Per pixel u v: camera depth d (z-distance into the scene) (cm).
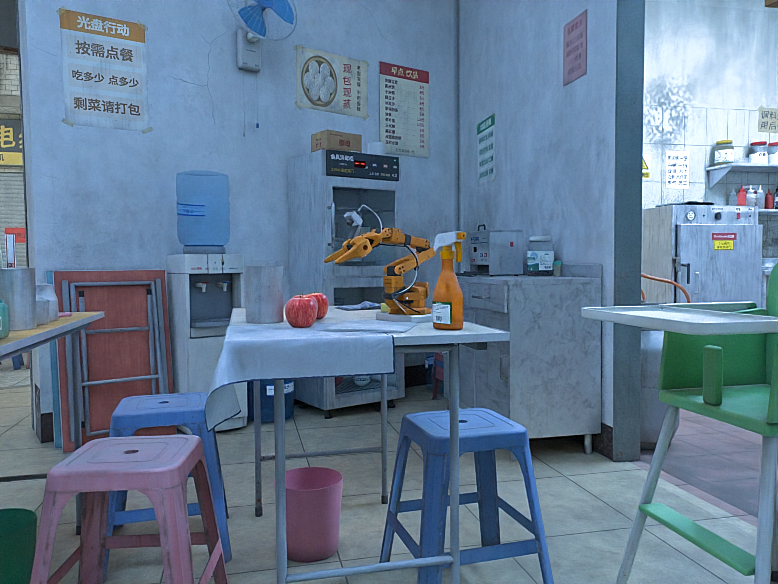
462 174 451.8
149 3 332.0
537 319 272.3
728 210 442.5
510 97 369.6
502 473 258.5
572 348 276.6
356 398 356.0
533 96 340.8
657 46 491.7
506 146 376.3
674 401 149.4
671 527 143.9
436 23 443.3
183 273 312.7
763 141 500.8
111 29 321.7
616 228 267.7
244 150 364.4
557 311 274.3
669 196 499.7
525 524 169.7
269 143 373.3
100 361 305.9
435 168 447.0
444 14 447.3
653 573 175.5
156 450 143.8
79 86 314.0
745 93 511.5
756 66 512.7
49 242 308.5
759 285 445.5
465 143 444.7
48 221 307.9
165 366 320.4
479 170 419.4
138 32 329.2
